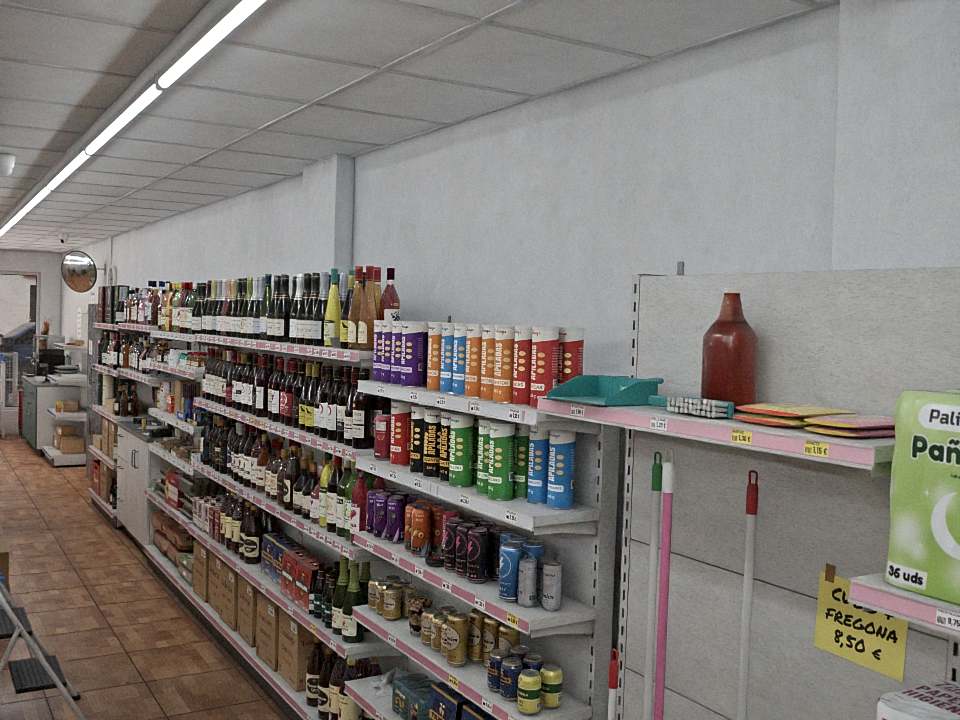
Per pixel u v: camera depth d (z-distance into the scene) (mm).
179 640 5149
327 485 3889
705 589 2343
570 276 3101
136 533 6994
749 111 2445
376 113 3595
